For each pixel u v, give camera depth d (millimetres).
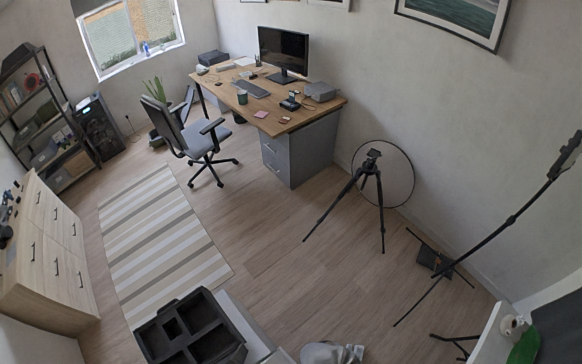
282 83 1800
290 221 1800
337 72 1583
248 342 855
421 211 1626
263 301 1390
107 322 1160
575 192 504
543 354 368
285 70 1831
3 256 547
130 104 2449
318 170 2105
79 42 1442
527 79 572
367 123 1641
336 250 1629
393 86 1280
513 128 761
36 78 1084
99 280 1376
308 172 1995
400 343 1147
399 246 1623
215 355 721
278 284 1470
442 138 1186
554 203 652
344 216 1822
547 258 744
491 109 829
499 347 508
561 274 634
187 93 2448
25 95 1197
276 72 2003
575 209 517
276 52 1717
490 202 1065
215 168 2197
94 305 1203
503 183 939
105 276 1409
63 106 1651
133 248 1599
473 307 1213
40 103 1431
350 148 1954
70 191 2018
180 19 2171
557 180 605
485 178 1039
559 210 626
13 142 1186
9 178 1028
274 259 1592
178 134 1420
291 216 1831
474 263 1344
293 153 1656
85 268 1355
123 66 2134
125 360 997
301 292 1430
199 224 1773
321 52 1579
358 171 1190
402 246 1621
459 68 866
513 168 848
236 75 1992
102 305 1241
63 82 1562
